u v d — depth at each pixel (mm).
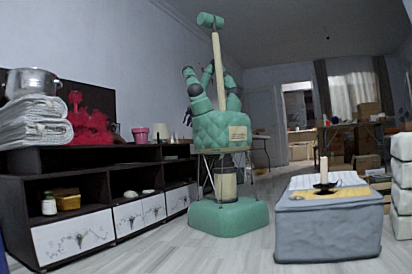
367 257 870
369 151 2911
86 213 1279
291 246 1040
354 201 919
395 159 1172
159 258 1279
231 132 1688
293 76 6096
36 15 1489
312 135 7714
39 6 1501
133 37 2623
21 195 934
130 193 1717
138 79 2680
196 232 1719
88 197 1548
